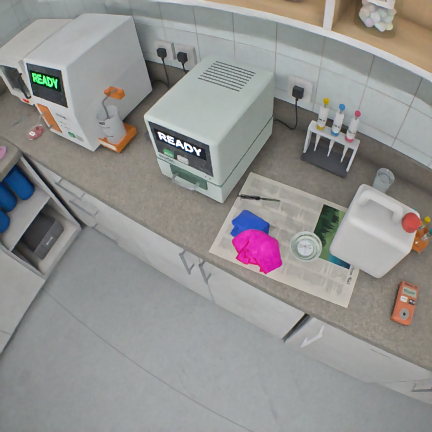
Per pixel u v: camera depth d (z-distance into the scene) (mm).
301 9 591
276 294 898
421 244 868
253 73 909
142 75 1212
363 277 892
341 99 960
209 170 902
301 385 1544
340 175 1053
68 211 2005
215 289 1390
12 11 1264
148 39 1179
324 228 976
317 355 1427
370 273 873
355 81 870
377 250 762
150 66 1297
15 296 1607
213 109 844
